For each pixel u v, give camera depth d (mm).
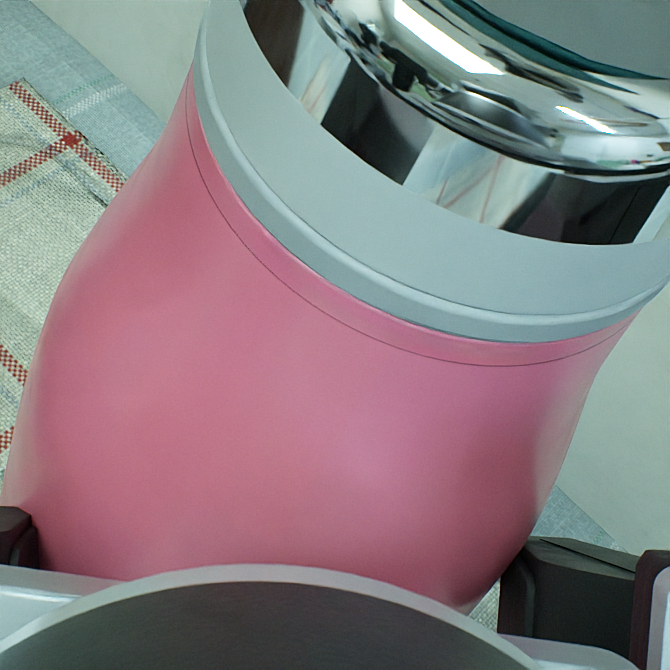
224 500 143
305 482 138
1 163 356
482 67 98
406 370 124
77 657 69
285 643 67
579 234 108
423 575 152
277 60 108
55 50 386
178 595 76
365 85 102
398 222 110
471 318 117
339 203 111
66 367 156
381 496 139
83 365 152
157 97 526
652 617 110
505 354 123
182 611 73
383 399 128
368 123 104
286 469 138
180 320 136
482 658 74
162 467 145
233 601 74
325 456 136
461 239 109
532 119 99
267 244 121
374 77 101
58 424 158
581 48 100
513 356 123
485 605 326
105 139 373
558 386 133
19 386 321
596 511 482
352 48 101
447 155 102
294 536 144
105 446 151
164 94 522
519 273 112
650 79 101
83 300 154
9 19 387
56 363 159
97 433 151
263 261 122
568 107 99
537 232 107
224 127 120
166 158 136
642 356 428
